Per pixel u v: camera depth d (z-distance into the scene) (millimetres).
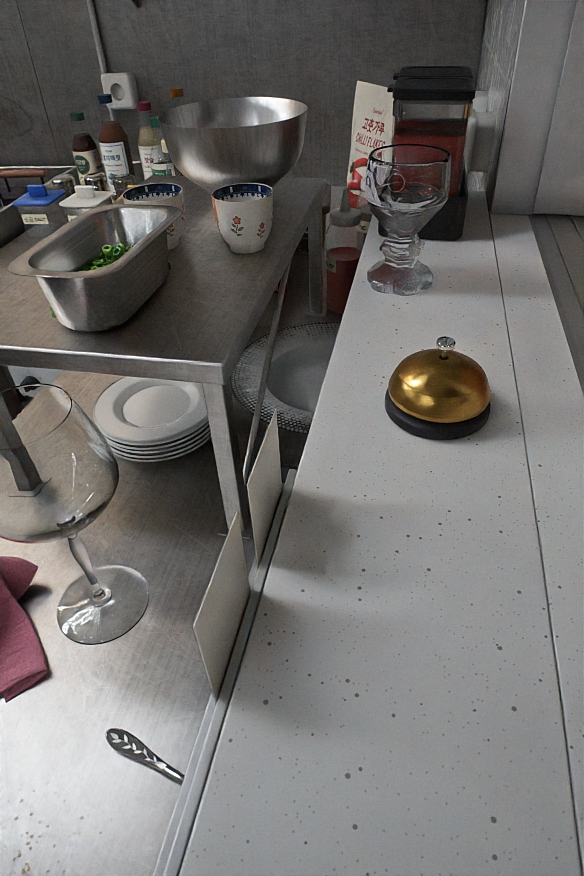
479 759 266
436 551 361
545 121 725
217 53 1365
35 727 461
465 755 268
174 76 1418
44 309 553
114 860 388
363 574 350
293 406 758
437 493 400
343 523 382
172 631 525
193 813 254
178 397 740
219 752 274
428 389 427
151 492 664
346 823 248
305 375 819
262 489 351
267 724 283
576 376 500
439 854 238
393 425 458
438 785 258
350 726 281
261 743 276
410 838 243
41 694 482
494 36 978
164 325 518
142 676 492
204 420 699
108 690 484
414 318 590
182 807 270
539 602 330
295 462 694
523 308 598
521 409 468
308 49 1321
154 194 657
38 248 504
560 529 370
